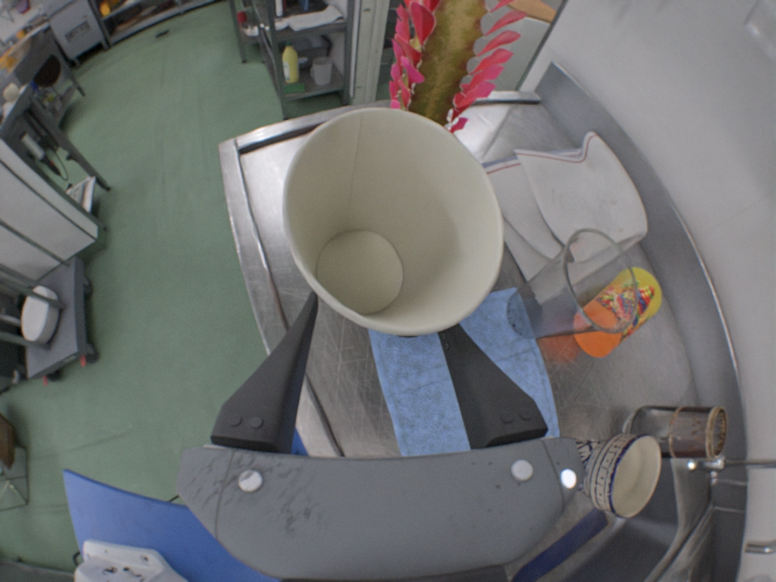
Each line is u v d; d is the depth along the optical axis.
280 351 0.103
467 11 0.112
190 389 1.002
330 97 1.619
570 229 0.365
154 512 0.203
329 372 0.276
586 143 0.392
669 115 0.265
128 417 0.901
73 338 0.786
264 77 1.645
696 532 0.220
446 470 0.059
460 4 0.107
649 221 0.370
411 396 0.275
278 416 0.078
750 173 0.171
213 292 1.146
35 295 0.629
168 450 0.897
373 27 1.068
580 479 0.055
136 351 1.003
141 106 1.470
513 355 0.301
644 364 0.326
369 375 0.280
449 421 0.271
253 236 0.299
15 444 0.613
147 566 0.165
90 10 1.151
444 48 0.135
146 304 1.076
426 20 0.102
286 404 0.084
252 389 0.085
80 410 0.841
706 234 0.281
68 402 0.833
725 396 0.261
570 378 0.305
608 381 0.310
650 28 0.206
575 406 0.294
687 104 0.226
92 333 0.976
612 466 0.163
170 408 0.959
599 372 0.312
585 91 0.377
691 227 0.306
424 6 0.093
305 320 0.123
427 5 0.099
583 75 0.376
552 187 0.391
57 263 0.929
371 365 0.284
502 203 0.364
